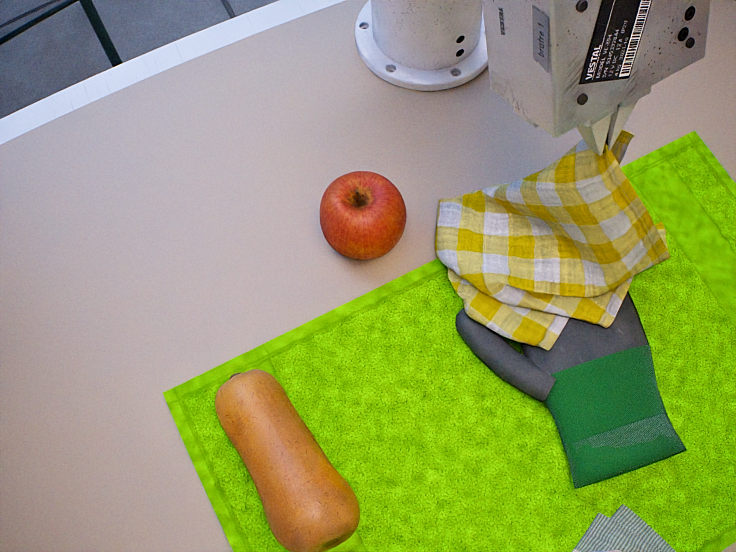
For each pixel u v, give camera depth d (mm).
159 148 650
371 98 663
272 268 601
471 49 662
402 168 633
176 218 622
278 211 621
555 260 553
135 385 566
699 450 529
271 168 637
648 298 577
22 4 1799
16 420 557
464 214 575
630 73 376
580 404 528
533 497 521
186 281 599
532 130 645
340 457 537
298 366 565
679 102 654
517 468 530
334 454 538
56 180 642
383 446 540
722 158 630
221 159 643
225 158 643
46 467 542
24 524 524
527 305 547
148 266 605
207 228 617
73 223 624
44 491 534
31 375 571
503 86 395
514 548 508
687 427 536
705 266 586
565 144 639
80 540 519
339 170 634
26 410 560
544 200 510
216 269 602
